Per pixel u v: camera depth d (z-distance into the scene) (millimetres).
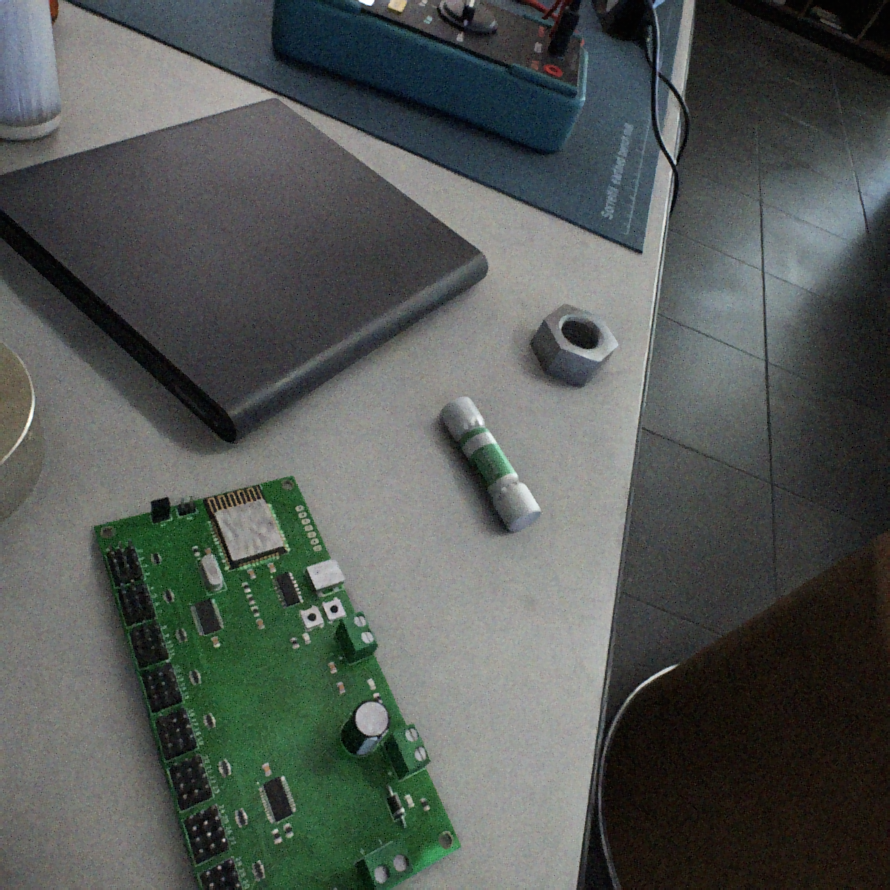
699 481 1602
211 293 255
